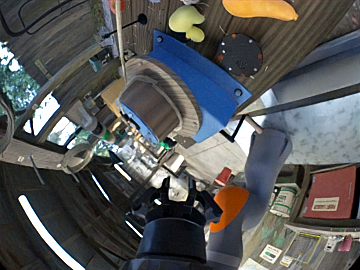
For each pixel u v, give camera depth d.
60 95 2.203
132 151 8.666
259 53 0.167
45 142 1.776
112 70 0.571
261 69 0.217
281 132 0.434
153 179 8.230
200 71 0.335
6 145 0.140
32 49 0.946
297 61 0.146
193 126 0.347
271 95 0.825
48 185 1.533
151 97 0.291
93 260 1.031
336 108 0.183
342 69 0.222
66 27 1.304
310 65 0.427
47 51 1.274
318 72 0.371
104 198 2.818
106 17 1.503
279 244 0.797
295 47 0.132
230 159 2.485
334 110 0.193
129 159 8.430
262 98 0.910
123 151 8.545
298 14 0.086
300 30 0.103
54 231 0.898
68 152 0.537
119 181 5.826
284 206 1.012
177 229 0.097
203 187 6.285
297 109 0.320
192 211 0.149
